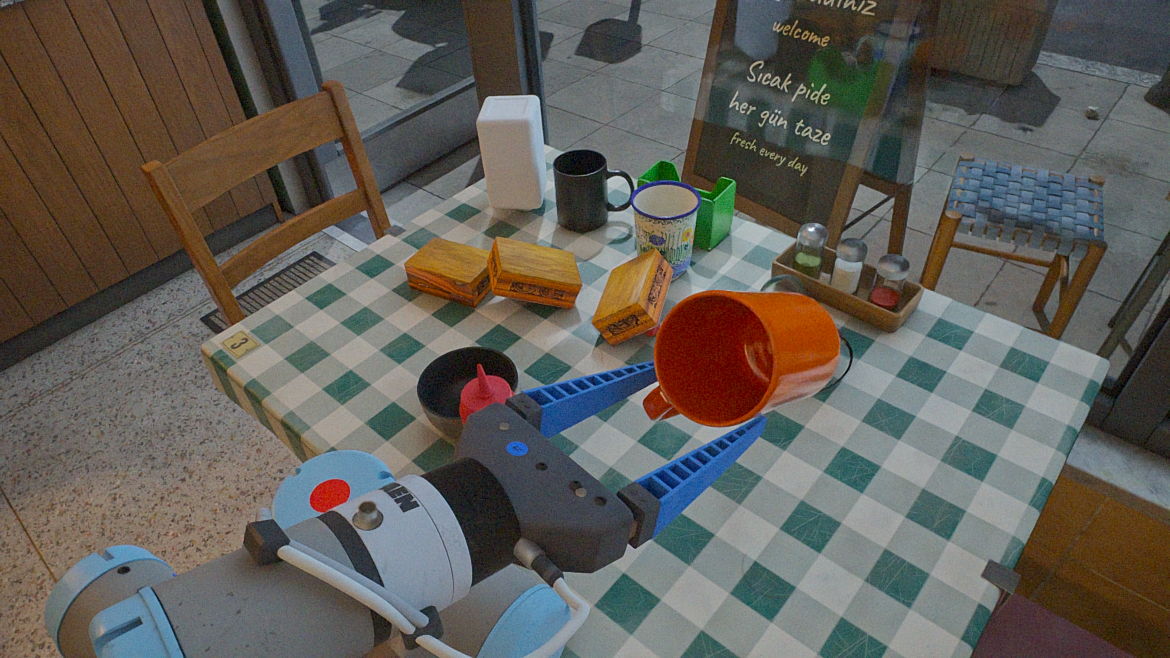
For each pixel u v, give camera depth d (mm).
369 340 966
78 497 1759
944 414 806
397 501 315
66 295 2153
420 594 303
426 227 1158
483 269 989
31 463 1852
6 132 1865
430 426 847
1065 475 1048
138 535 1666
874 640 627
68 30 1874
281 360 949
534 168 1085
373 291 1045
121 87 2029
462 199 1213
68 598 359
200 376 2053
